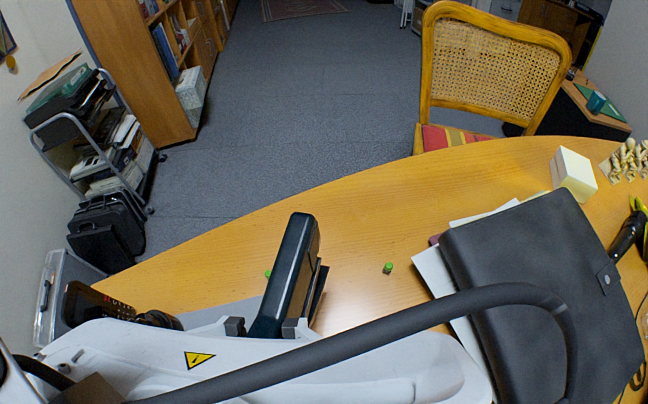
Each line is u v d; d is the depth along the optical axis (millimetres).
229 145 1563
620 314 182
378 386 80
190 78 1394
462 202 379
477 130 1536
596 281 216
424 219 368
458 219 364
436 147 790
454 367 75
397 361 92
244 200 1322
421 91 827
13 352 447
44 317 636
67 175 1035
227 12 2734
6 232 585
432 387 70
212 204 1320
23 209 703
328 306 309
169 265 348
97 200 1095
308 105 1735
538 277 234
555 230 265
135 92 1194
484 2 1662
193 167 1482
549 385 164
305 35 2505
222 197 1342
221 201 1328
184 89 1325
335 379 84
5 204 595
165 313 279
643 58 508
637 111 654
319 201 396
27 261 681
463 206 375
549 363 178
